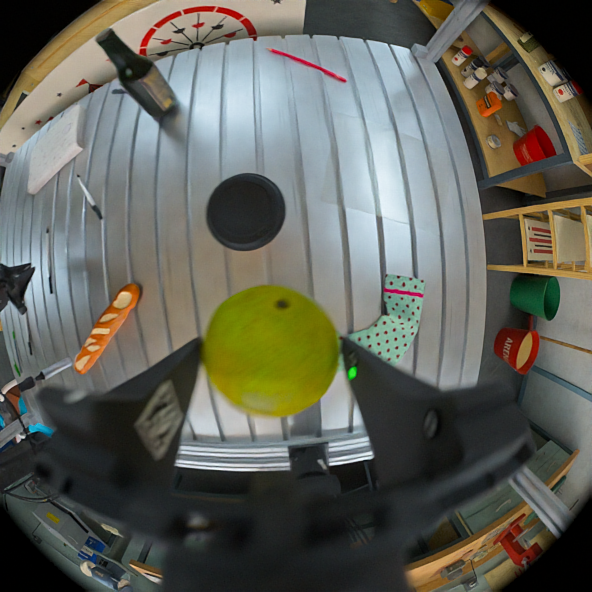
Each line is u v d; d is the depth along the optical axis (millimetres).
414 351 399
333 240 359
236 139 333
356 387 107
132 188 336
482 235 363
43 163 277
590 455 399
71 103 378
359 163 343
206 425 395
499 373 1343
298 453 370
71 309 359
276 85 319
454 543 563
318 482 273
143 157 329
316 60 320
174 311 366
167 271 358
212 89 315
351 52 306
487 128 865
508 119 847
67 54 301
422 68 311
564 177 723
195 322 370
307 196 349
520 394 1379
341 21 955
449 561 521
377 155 342
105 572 406
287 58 318
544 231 859
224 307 114
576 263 805
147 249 352
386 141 338
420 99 324
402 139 338
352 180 347
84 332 366
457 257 367
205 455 405
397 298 371
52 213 329
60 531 485
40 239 336
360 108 336
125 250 350
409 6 869
